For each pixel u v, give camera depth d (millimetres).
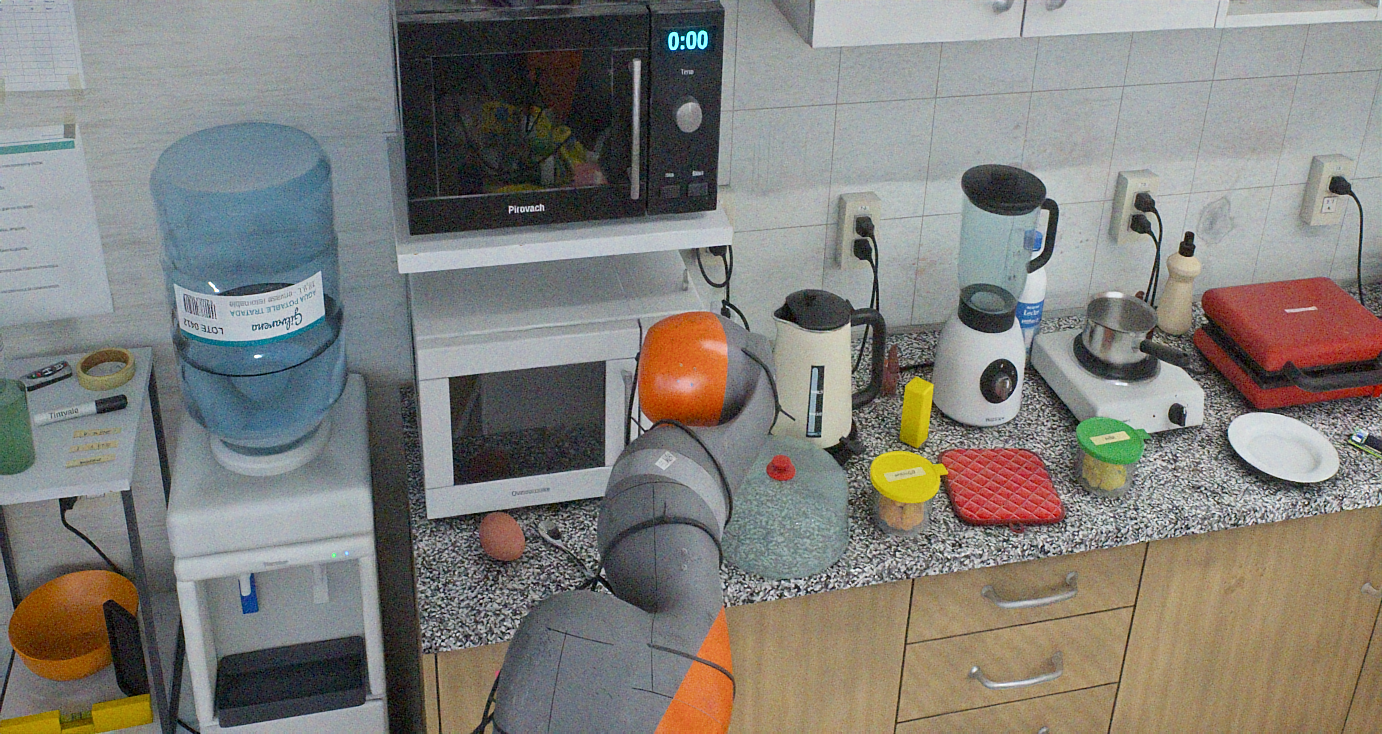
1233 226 2772
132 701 2179
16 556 2379
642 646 1245
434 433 2034
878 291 2449
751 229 2483
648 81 1926
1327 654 2509
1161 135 2633
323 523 2082
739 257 2501
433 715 2025
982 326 2340
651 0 1903
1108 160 2625
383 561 2581
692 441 1429
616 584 1387
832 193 2496
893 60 2417
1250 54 2610
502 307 2078
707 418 1531
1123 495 2256
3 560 2321
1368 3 2280
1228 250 2794
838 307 2233
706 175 1997
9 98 2064
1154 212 2582
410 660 2692
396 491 2525
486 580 2011
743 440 1480
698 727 1247
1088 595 2282
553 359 2034
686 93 1936
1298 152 2737
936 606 2201
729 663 1311
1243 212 2764
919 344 2619
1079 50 2508
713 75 1935
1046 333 2537
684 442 1424
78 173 2136
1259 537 2332
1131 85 2568
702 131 1967
